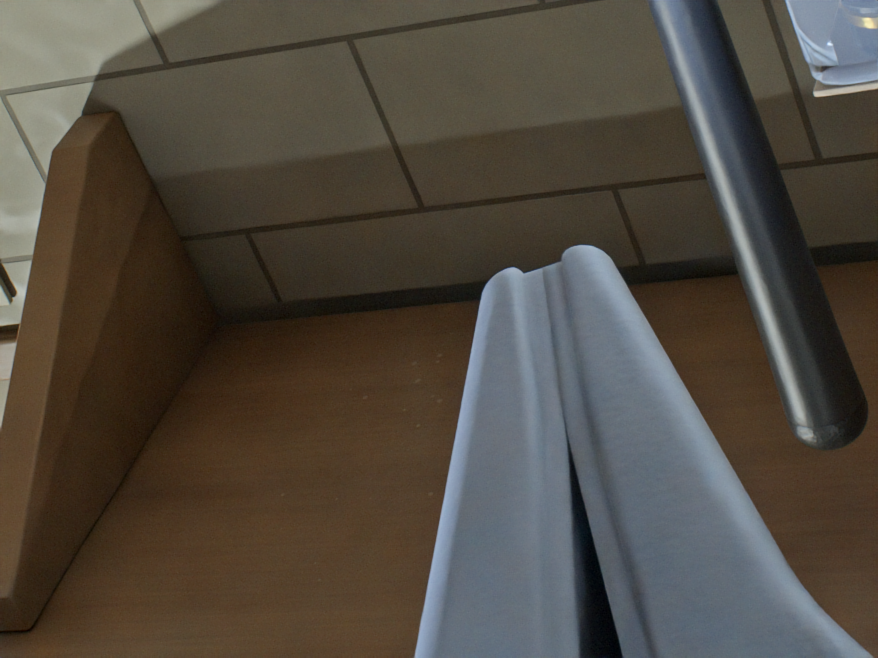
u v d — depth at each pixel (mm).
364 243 829
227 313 882
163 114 825
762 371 727
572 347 100
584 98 764
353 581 706
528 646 83
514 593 86
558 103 768
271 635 696
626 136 767
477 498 92
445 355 798
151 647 712
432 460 746
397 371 800
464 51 768
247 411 811
